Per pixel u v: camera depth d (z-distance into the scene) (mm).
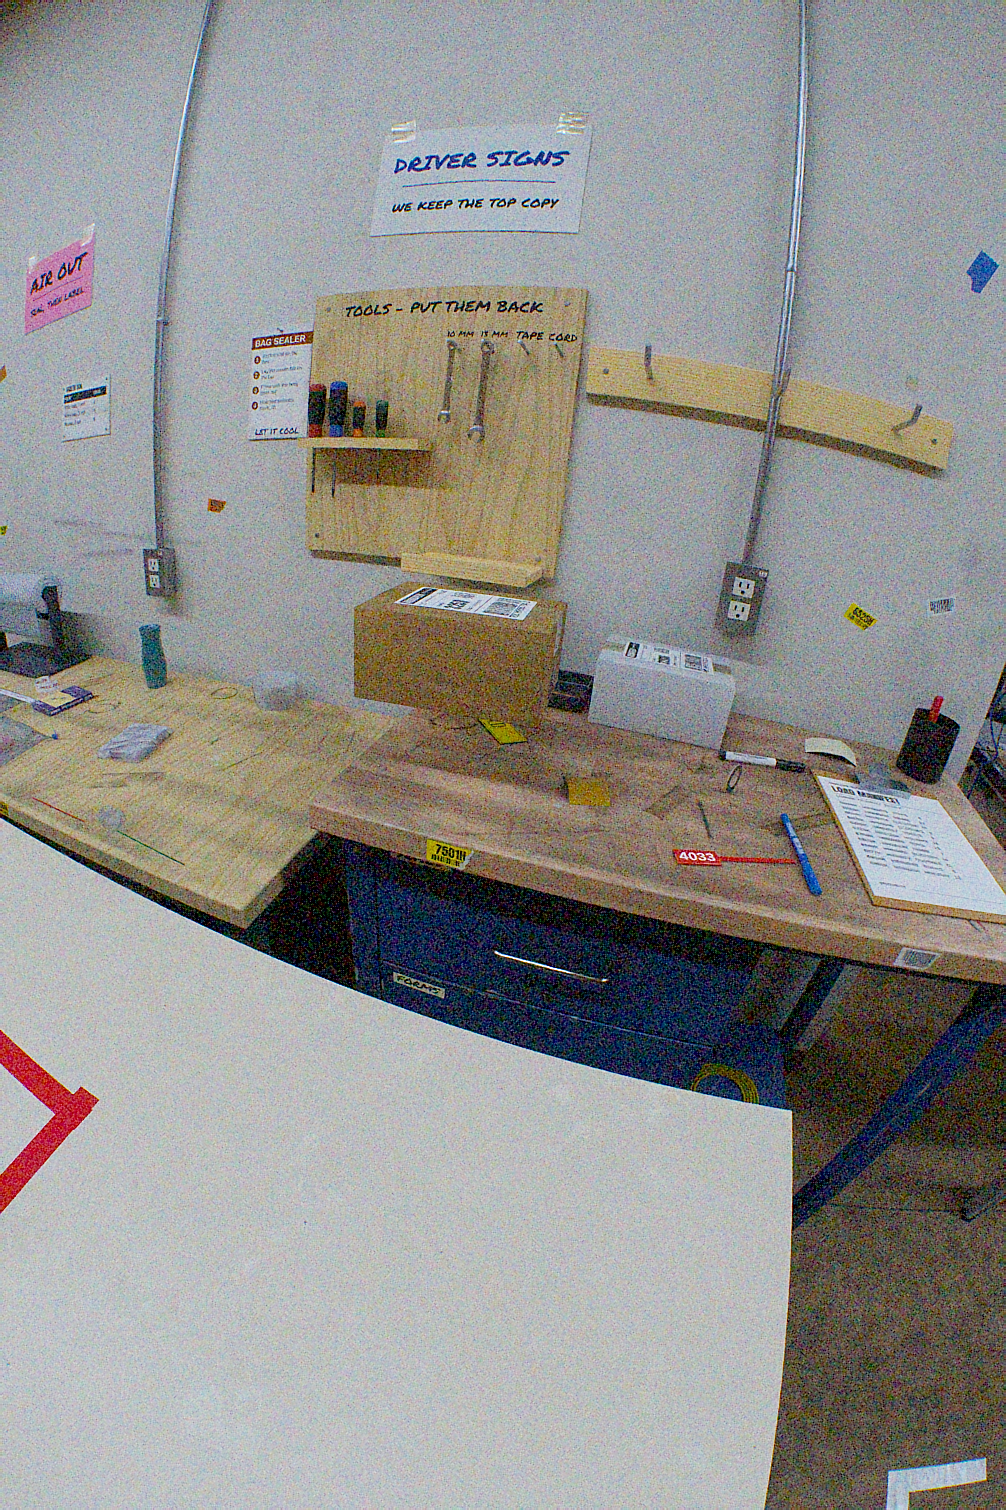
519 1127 399
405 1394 220
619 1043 721
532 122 643
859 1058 1401
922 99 435
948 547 783
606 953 657
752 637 956
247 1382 209
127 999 444
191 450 1080
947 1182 1022
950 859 630
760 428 803
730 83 527
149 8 543
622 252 729
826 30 417
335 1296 270
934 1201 983
